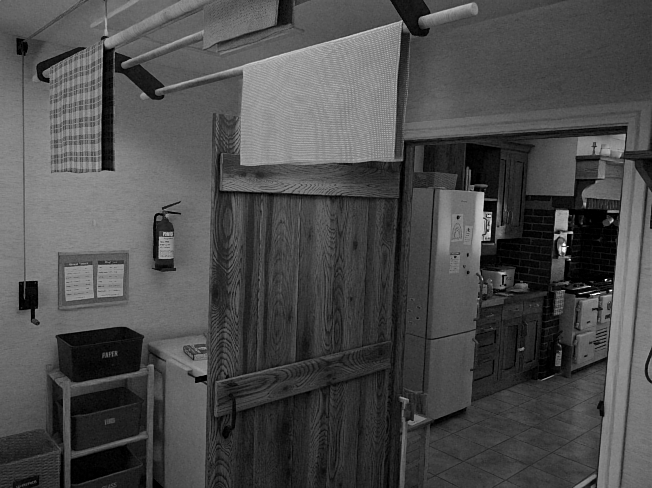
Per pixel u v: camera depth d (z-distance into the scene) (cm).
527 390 523.0
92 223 303.1
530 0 199.3
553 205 540.5
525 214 562.7
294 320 220.6
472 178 520.1
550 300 553.5
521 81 212.2
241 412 206.3
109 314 316.7
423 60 246.9
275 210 208.8
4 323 281.1
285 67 144.4
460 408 445.5
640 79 181.0
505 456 383.9
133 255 323.0
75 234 300.3
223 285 195.6
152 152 325.0
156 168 327.5
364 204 243.1
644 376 182.7
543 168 546.8
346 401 246.6
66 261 297.4
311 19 230.4
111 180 310.5
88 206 303.5
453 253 419.5
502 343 502.2
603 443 191.6
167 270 323.2
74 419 277.7
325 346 234.1
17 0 221.4
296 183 212.0
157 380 319.6
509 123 214.7
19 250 282.7
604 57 189.3
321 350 232.7
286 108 144.2
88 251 304.6
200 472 284.2
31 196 284.1
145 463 338.5
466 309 438.3
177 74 331.0
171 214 336.6
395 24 116.2
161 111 326.4
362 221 243.2
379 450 266.3
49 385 293.9
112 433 291.6
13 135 276.1
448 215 411.2
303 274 221.7
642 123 179.3
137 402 307.1
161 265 322.7
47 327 295.0
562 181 533.0
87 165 148.4
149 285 331.3
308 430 231.6
